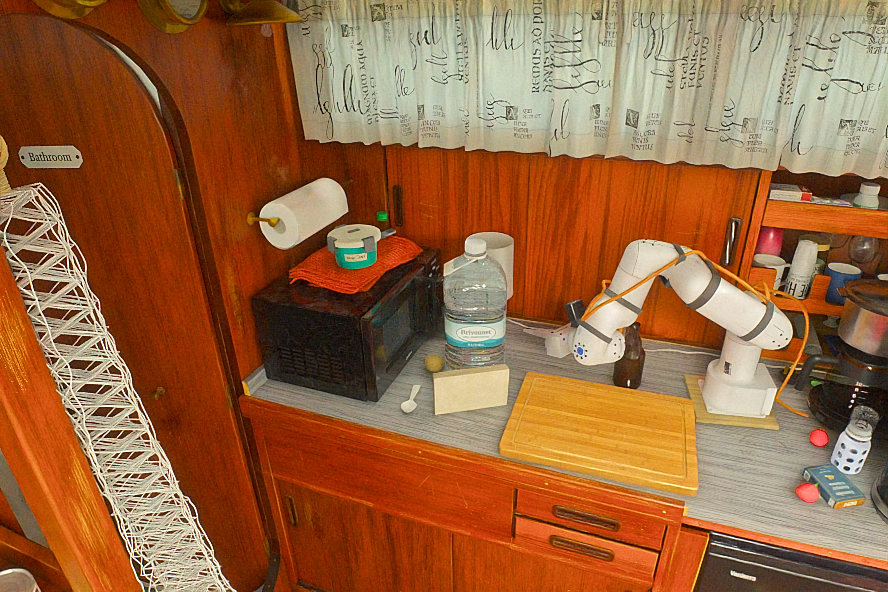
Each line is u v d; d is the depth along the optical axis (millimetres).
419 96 1249
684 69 1036
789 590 1056
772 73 1008
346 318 1258
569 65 1128
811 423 1245
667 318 1544
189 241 1214
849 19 925
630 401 1307
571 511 1158
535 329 1445
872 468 1111
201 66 1120
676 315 1531
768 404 1248
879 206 1423
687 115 1097
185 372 1385
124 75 1068
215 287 1278
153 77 1033
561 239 1560
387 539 1468
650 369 1459
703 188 1368
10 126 1157
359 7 1218
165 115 1113
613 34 1066
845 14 907
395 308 1359
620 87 1104
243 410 1396
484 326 1379
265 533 1648
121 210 1205
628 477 1098
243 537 1642
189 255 1229
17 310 505
